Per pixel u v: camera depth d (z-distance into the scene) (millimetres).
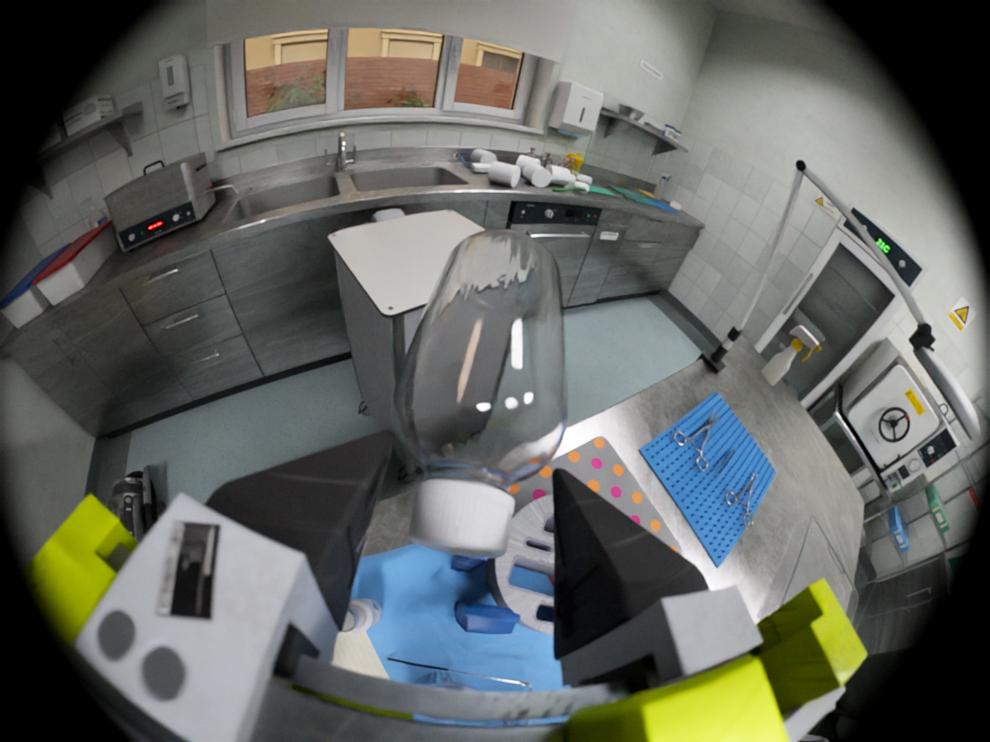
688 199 2059
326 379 1477
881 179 550
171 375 915
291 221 824
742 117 1245
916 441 505
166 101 405
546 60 1159
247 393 1318
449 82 1171
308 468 59
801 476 426
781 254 1497
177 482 909
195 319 853
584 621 52
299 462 59
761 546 322
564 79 1237
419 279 643
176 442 1024
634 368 1923
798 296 1178
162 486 863
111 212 432
